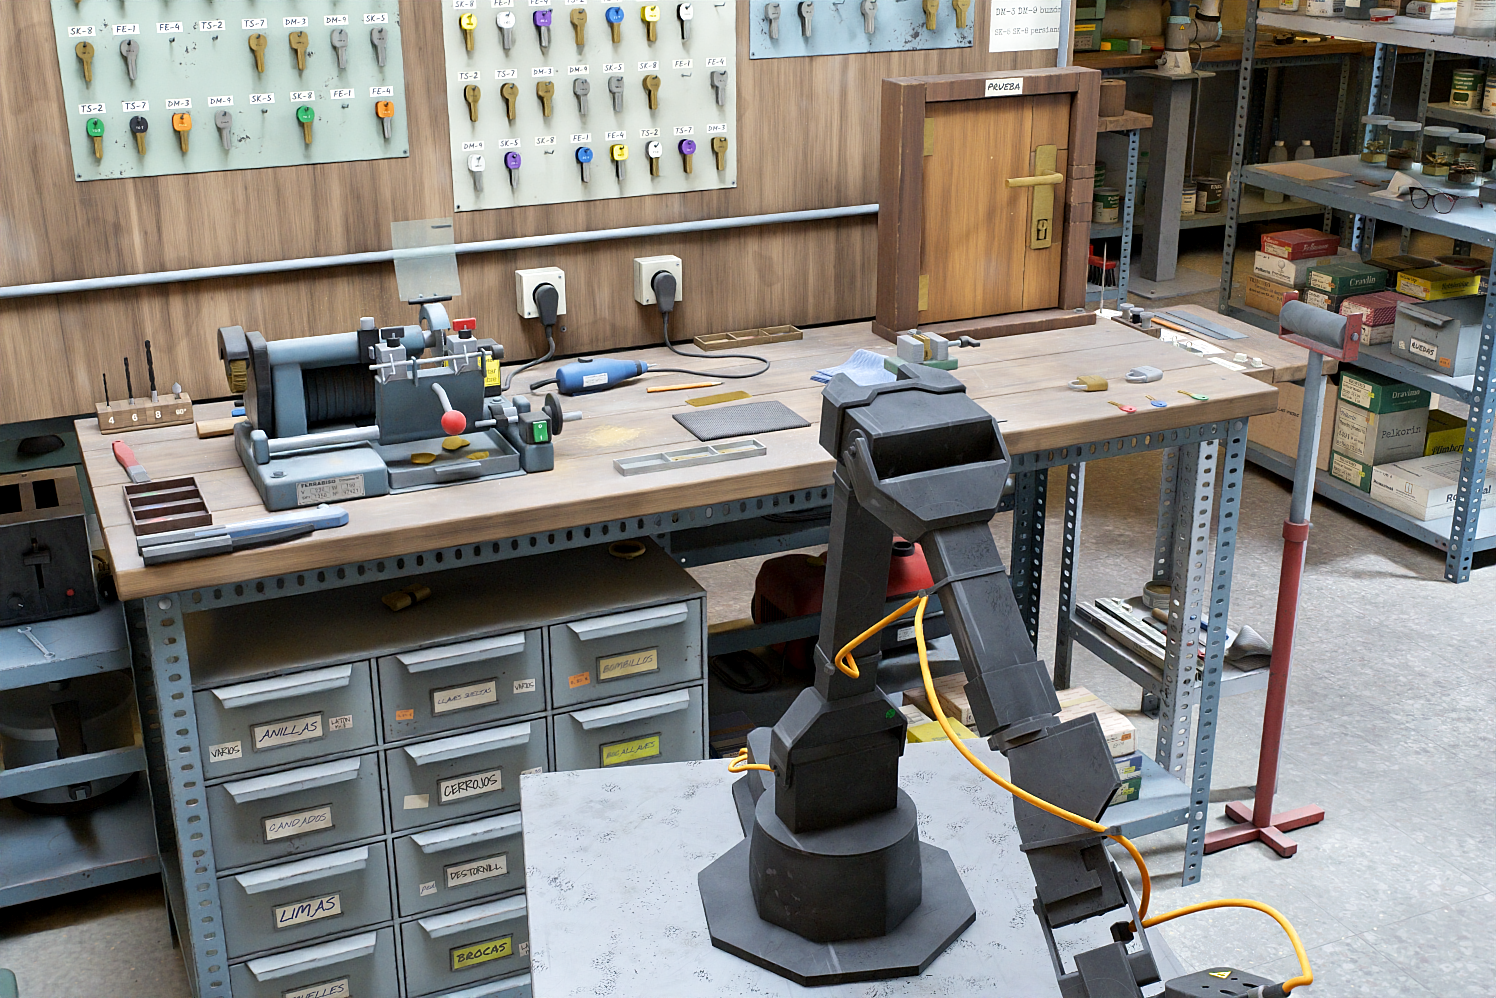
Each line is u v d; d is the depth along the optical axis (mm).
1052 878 1018
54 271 2474
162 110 2463
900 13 2889
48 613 2832
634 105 2750
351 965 2392
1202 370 2773
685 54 2757
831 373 2728
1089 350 2882
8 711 2957
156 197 2499
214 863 2231
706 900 1343
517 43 2641
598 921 1333
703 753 2523
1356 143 7424
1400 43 4116
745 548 3168
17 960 2812
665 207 2829
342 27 2527
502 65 2642
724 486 2328
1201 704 2877
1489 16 3931
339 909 2355
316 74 2534
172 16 2428
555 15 2651
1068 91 2893
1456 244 6282
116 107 2436
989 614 1074
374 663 2258
